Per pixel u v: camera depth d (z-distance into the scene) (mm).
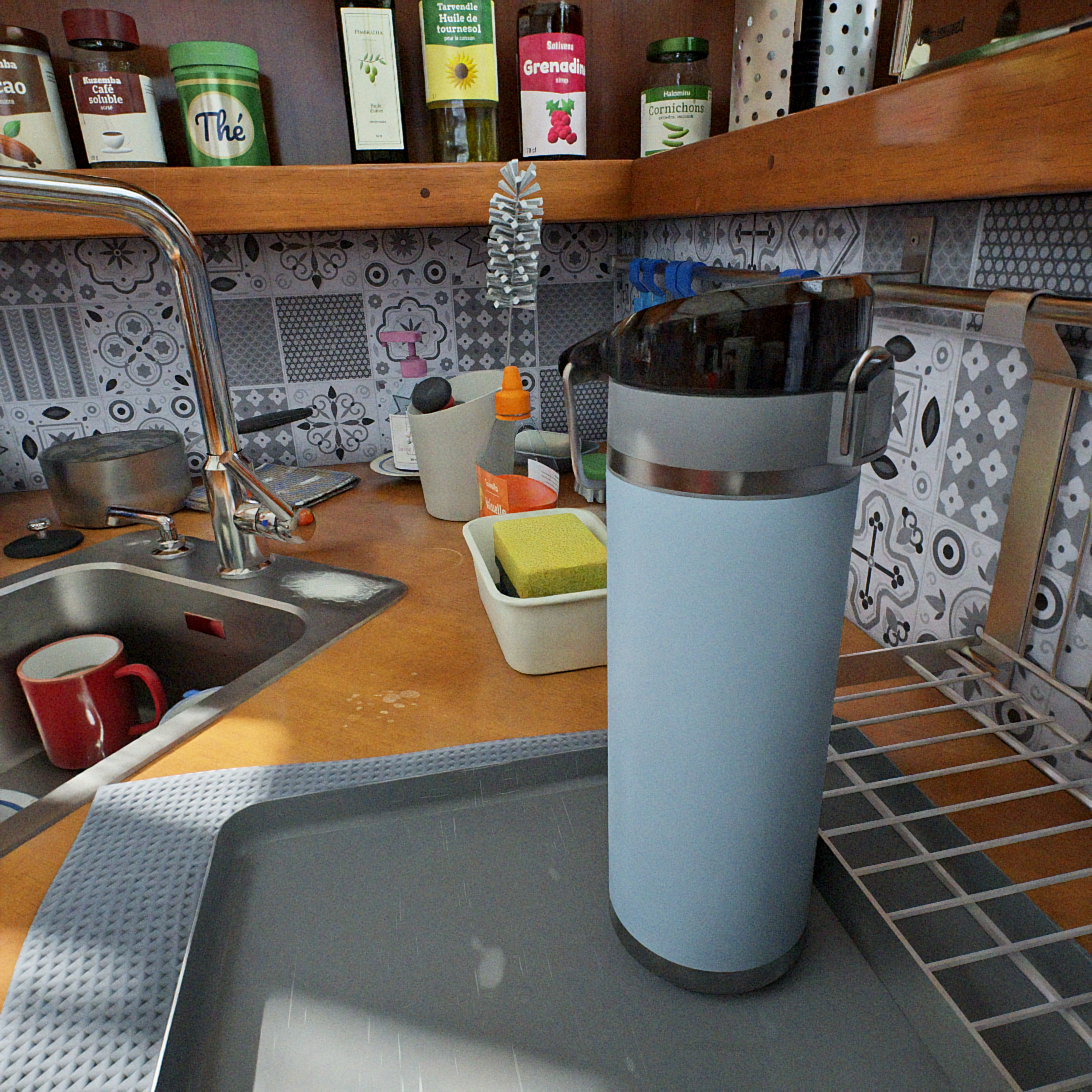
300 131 893
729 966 283
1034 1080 265
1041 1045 276
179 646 722
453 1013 295
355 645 575
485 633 586
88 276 900
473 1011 296
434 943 325
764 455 213
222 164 794
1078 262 365
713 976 286
